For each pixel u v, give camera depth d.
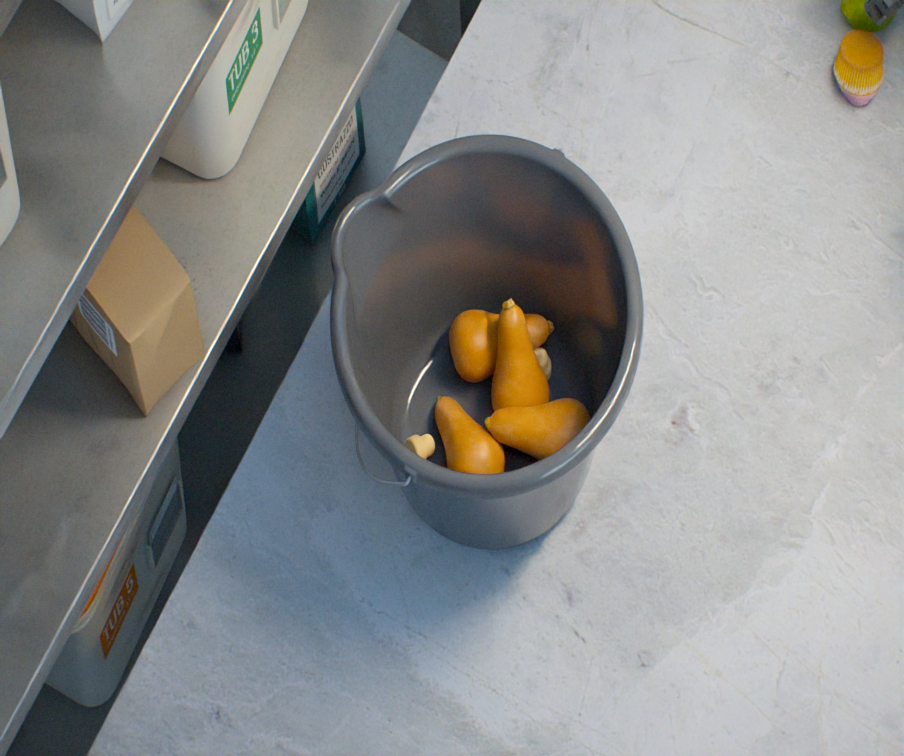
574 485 3.021
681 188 3.258
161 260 2.962
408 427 3.147
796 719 2.997
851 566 3.063
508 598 3.066
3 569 2.982
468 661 3.040
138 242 2.972
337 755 3.004
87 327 3.027
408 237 3.050
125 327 2.932
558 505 3.024
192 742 3.017
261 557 3.099
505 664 3.036
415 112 3.703
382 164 3.674
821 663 3.021
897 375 3.151
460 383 3.166
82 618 3.185
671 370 3.166
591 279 3.044
